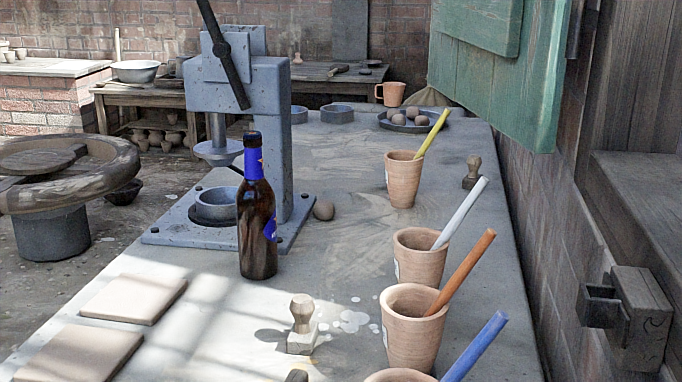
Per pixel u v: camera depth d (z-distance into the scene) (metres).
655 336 0.419
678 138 0.656
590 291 0.456
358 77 3.620
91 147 2.991
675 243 0.459
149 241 1.047
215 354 0.768
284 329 0.820
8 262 2.740
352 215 1.168
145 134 4.304
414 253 0.807
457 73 0.912
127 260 0.998
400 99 3.116
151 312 0.835
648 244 0.470
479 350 0.509
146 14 4.275
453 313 0.857
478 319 0.843
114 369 0.726
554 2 0.633
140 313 0.832
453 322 0.837
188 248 1.038
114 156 2.886
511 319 0.844
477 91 0.842
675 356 0.405
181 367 0.745
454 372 0.522
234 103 1.014
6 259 2.766
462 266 0.663
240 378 0.726
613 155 0.653
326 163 1.446
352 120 1.799
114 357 0.743
